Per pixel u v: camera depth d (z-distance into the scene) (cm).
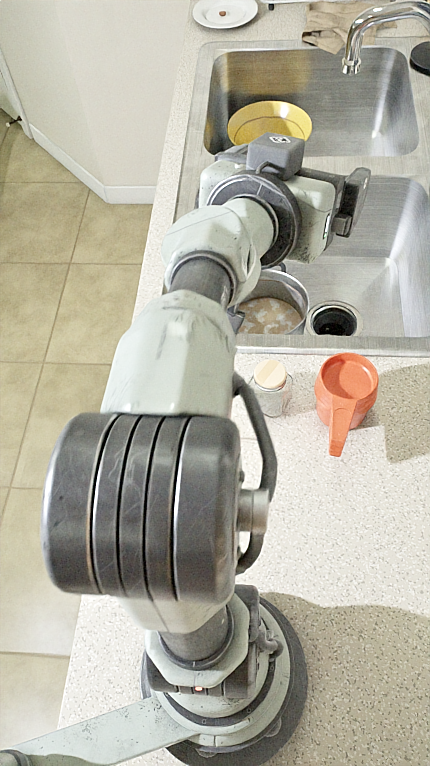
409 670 66.3
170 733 51.9
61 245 232.5
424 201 106.1
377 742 63.0
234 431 20.3
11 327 212.8
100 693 67.1
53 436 188.8
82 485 18.7
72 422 20.5
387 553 73.1
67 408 193.8
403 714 64.2
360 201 46.8
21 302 218.6
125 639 69.8
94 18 182.2
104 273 223.5
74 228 236.9
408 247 115.7
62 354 205.2
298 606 70.5
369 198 111.9
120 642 69.7
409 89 121.9
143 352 22.9
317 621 69.5
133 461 19.0
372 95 137.5
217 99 136.5
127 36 186.0
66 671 153.1
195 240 33.5
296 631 69.1
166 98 202.7
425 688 65.3
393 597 70.4
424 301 103.0
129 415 21.2
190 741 53.1
